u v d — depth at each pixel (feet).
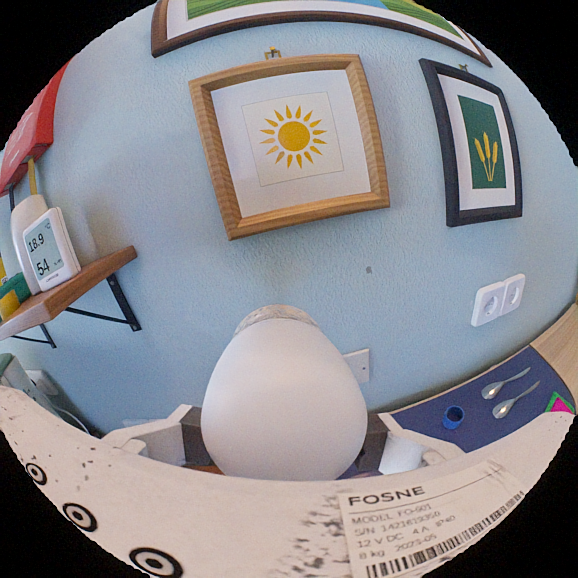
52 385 1.230
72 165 0.677
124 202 0.796
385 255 0.981
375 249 0.966
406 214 0.905
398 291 1.064
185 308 1.023
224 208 0.804
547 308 1.295
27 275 0.560
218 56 0.580
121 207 0.803
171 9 0.351
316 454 0.179
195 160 0.764
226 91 0.638
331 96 0.670
